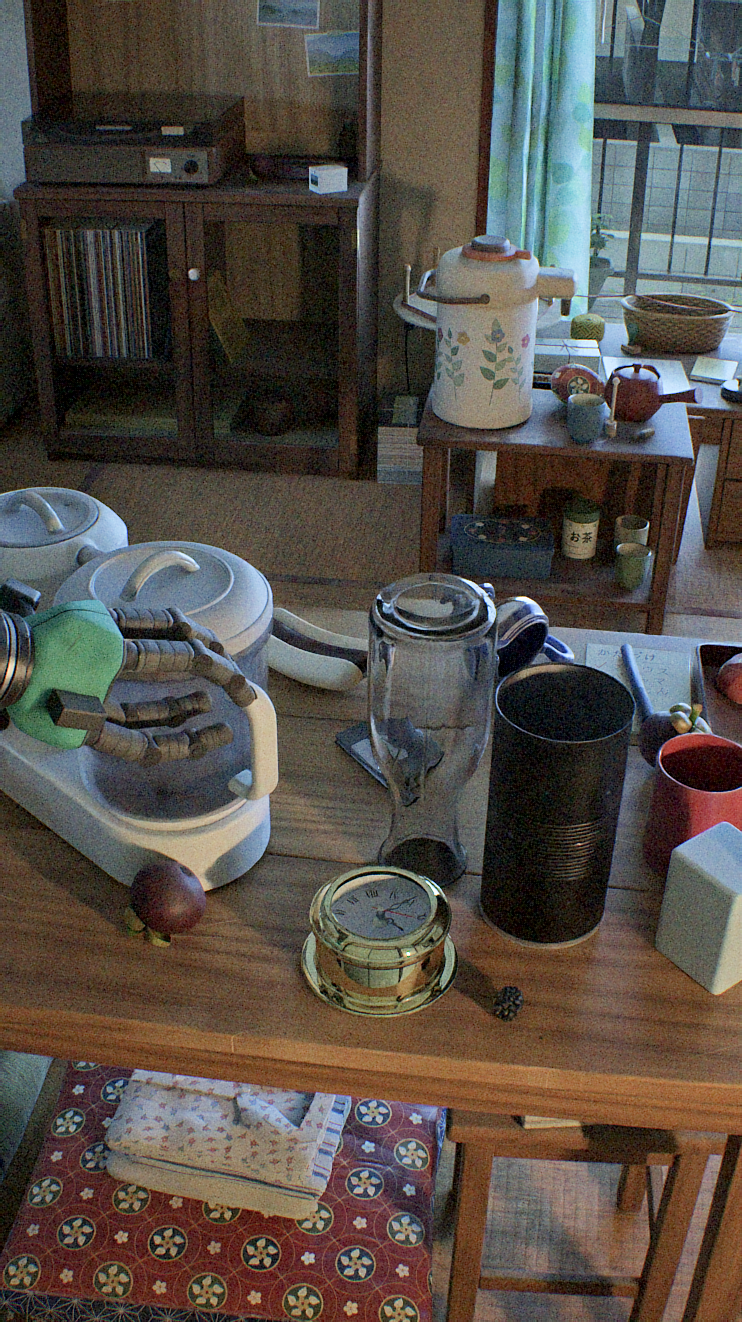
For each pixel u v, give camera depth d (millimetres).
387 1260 1409
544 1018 1001
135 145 2943
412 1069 979
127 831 1076
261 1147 1423
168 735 927
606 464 2761
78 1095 1590
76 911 1090
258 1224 1434
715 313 3202
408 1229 1442
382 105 3213
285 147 3300
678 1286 1555
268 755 1022
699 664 1345
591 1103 1024
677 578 2965
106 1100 1578
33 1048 1081
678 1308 1530
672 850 1111
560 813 987
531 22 3132
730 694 1327
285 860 1145
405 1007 1004
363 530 3130
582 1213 1645
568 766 963
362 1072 1039
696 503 3274
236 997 1016
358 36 3096
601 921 1084
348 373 3176
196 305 3134
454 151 3250
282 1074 1053
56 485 3317
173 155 2935
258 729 1004
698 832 1091
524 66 3159
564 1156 1287
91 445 3369
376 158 3183
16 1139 1669
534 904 1038
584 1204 1656
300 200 2951
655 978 1034
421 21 3092
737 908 969
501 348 2396
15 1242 1422
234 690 917
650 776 1245
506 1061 966
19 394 3591
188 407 3278
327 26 3093
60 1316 1421
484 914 1087
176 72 3196
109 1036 1007
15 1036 1076
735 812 1085
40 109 3063
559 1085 968
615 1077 956
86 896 1105
